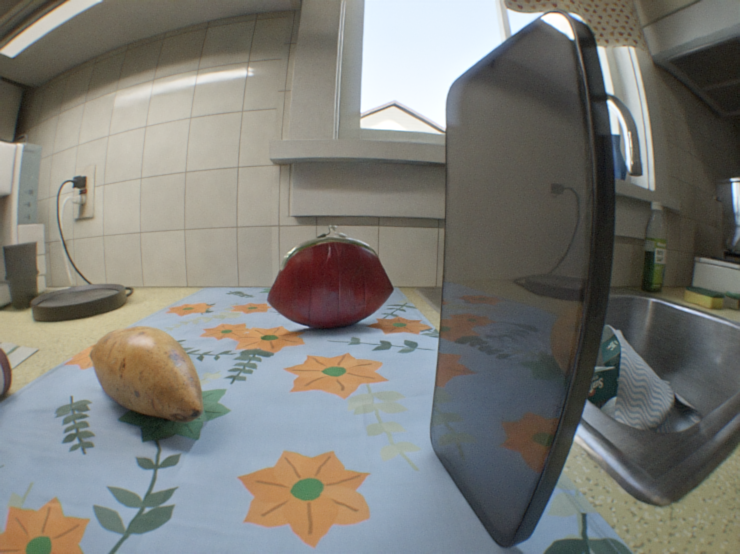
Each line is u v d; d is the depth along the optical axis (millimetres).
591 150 54
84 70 407
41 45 243
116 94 442
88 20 269
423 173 538
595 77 50
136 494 88
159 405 128
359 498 111
